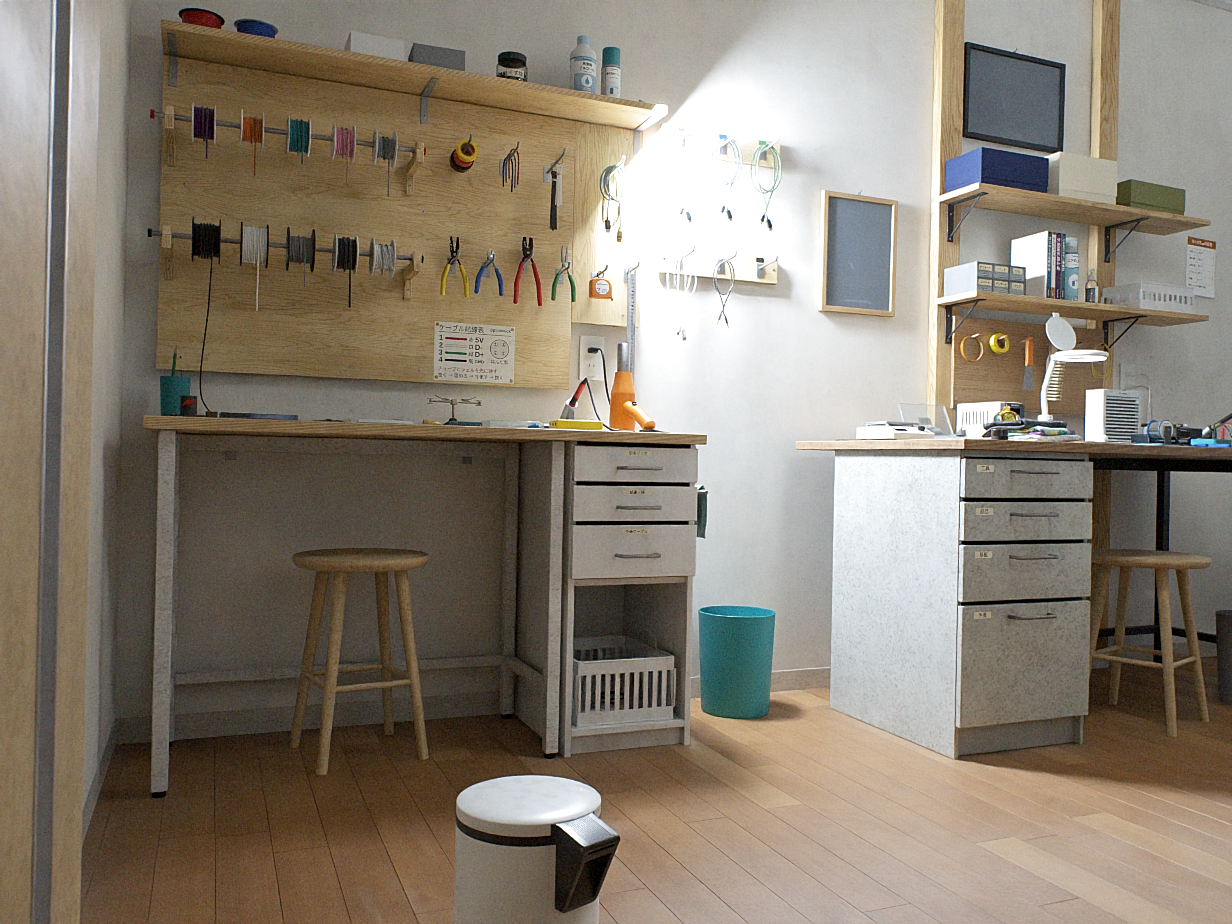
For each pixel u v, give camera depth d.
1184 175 3.588
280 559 2.408
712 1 2.850
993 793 2.061
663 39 2.792
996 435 2.339
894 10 3.094
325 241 2.415
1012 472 2.328
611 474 2.267
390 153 2.354
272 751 2.246
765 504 2.926
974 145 3.218
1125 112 3.474
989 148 2.974
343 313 2.432
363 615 2.484
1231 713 2.792
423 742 2.209
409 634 2.215
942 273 3.122
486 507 2.603
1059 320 2.981
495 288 2.579
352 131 2.318
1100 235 3.378
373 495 2.492
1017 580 2.343
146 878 1.565
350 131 2.316
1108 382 3.396
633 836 1.783
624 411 2.577
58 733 0.554
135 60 2.281
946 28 3.123
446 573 2.564
